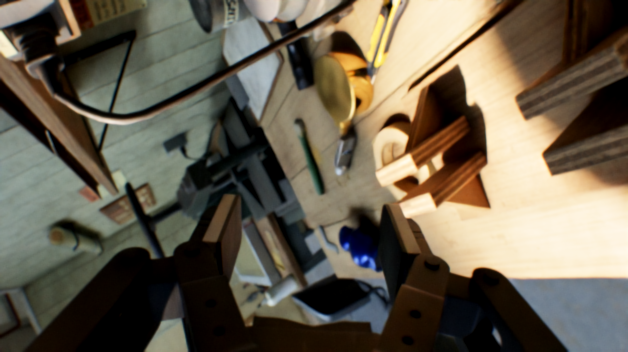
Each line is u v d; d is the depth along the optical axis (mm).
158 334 2601
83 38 709
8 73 302
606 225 318
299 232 1677
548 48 286
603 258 332
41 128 453
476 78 361
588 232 336
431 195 355
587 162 208
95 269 2541
